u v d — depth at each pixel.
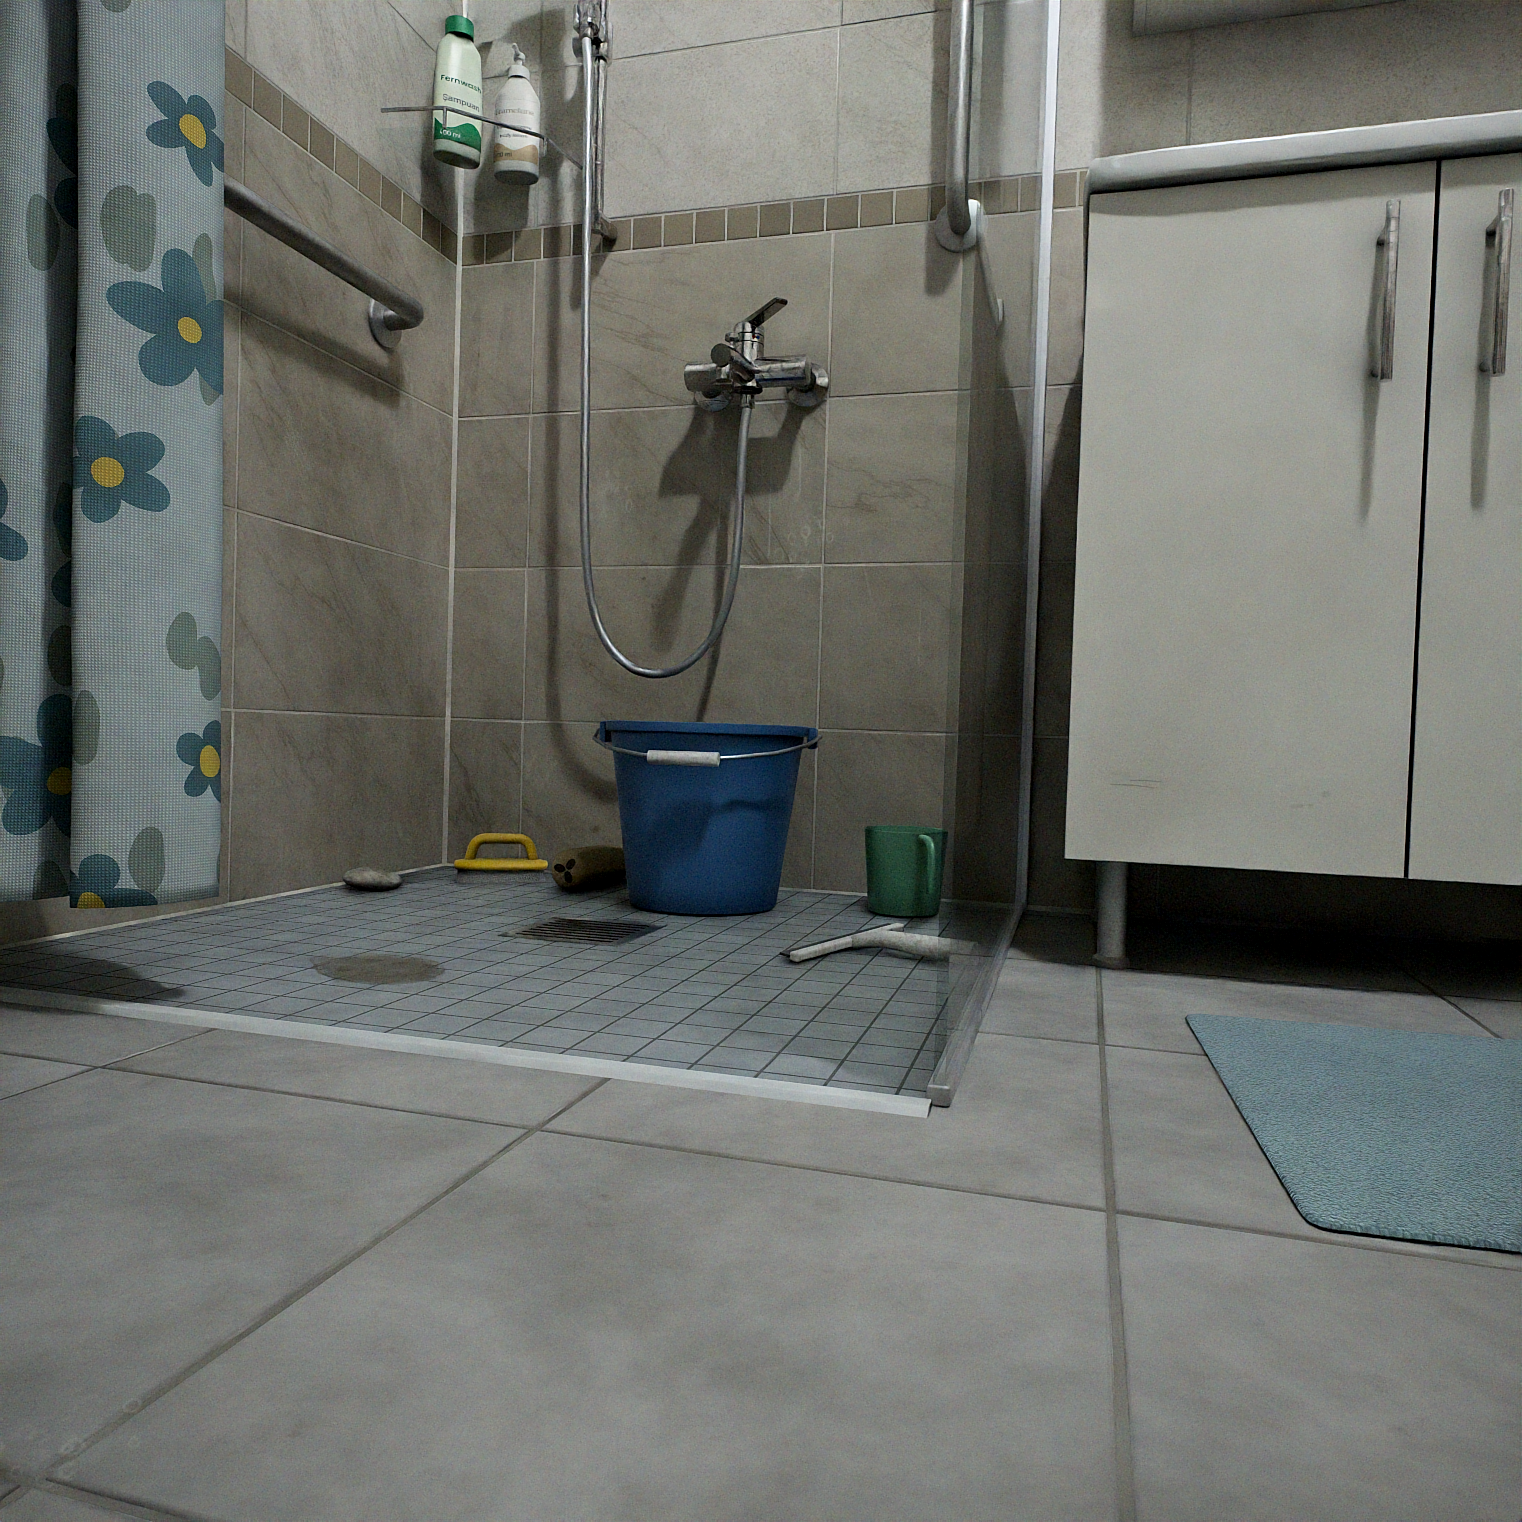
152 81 0.868
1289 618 1.106
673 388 1.757
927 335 1.645
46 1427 0.377
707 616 1.747
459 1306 0.464
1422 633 1.073
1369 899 1.492
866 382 1.671
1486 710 1.059
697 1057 0.818
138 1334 0.435
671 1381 0.415
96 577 0.863
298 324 1.494
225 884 1.404
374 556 1.671
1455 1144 0.680
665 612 1.766
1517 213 1.046
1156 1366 0.435
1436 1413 0.410
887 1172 0.621
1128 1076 0.815
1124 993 1.088
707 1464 0.368
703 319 1.741
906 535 1.658
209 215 0.910
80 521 0.858
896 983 1.087
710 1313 0.464
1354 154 1.071
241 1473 0.357
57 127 0.880
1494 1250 0.546
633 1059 0.808
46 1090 0.712
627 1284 0.486
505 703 1.847
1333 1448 0.387
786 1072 0.789
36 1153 0.610
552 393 1.815
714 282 1.735
